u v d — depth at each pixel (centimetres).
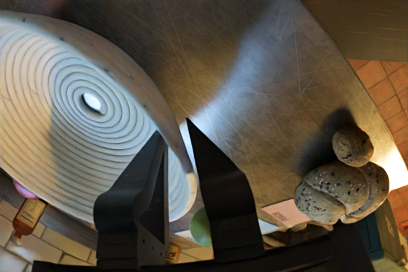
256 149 22.9
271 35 14.7
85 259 55.1
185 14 14.8
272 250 7.6
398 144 125.1
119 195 9.3
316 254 6.9
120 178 11.0
